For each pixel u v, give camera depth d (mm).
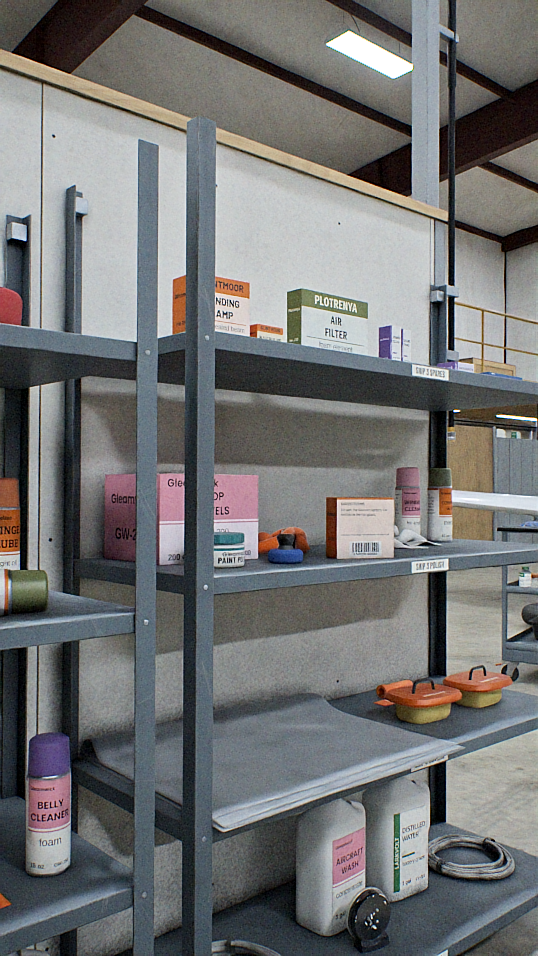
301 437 2095
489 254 17729
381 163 13914
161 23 9771
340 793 1541
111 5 8738
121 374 1667
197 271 1329
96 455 1710
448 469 2250
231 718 1864
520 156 14091
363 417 2248
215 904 1904
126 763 1622
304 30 10282
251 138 12990
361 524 1714
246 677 1970
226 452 1935
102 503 1719
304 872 1827
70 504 1635
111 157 1739
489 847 2204
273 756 1677
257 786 1505
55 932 1138
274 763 1635
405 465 2363
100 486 1716
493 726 1908
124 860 1747
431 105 2487
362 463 2244
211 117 12320
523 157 14137
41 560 1628
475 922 1852
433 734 1844
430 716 1931
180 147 1855
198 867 1319
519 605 7866
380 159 13841
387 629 2306
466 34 10544
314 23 10158
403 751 1706
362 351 1807
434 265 2459
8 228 1571
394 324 2336
